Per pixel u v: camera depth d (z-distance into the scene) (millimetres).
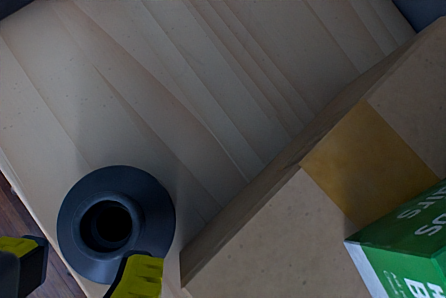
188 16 302
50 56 281
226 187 284
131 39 292
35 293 1058
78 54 284
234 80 299
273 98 301
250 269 160
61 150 271
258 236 162
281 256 162
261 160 291
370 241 146
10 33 279
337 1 325
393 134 179
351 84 288
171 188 277
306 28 316
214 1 308
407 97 184
